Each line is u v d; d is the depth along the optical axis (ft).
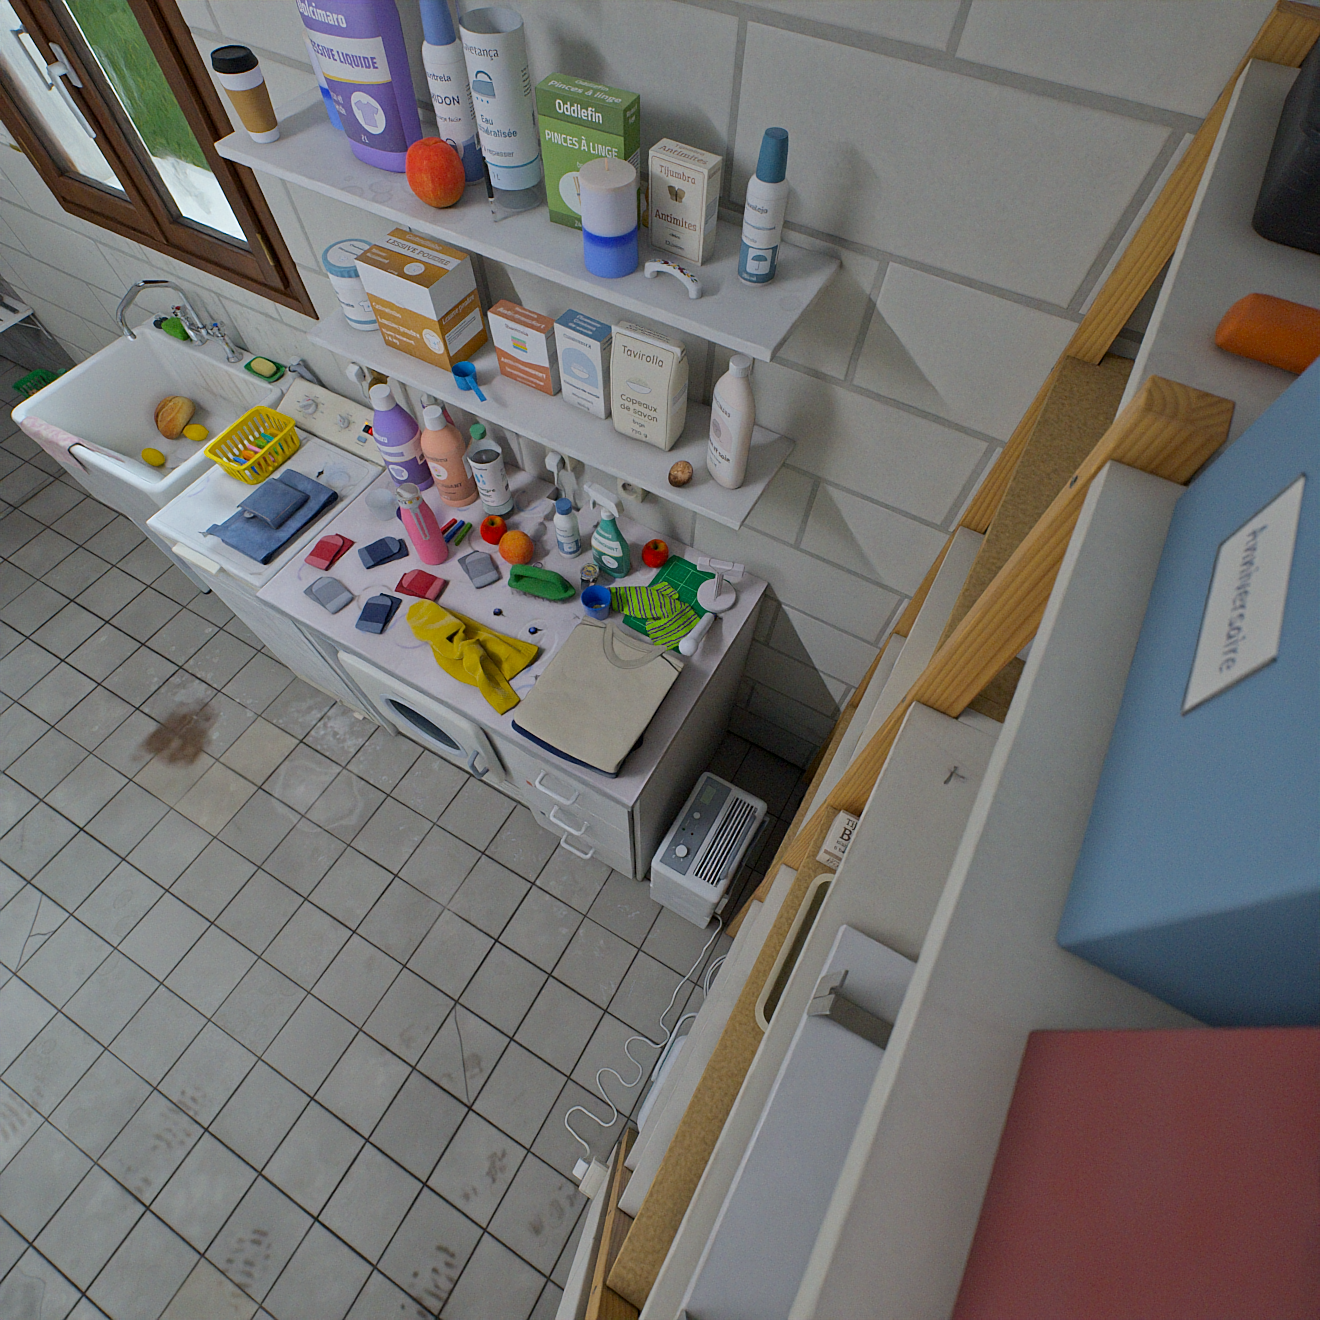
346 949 6.784
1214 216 1.591
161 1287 5.552
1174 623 0.936
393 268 3.935
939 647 2.177
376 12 2.896
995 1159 0.715
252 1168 5.934
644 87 3.025
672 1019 6.544
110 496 6.638
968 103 2.513
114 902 6.954
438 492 5.738
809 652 5.857
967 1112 0.741
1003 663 1.769
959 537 3.790
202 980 6.628
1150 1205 0.500
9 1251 5.641
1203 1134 0.487
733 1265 1.402
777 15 2.596
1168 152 2.351
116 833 7.285
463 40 2.776
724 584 5.278
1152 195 2.457
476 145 3.278
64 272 7.385
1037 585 1.518
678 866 5.634
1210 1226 0.447
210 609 8.643
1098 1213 0.544
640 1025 6.515
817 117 2.784
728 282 3.065
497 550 5.460
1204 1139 0.484
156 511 6.160
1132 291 2.588
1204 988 0.714
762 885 4.752
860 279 3.201
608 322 4.158
